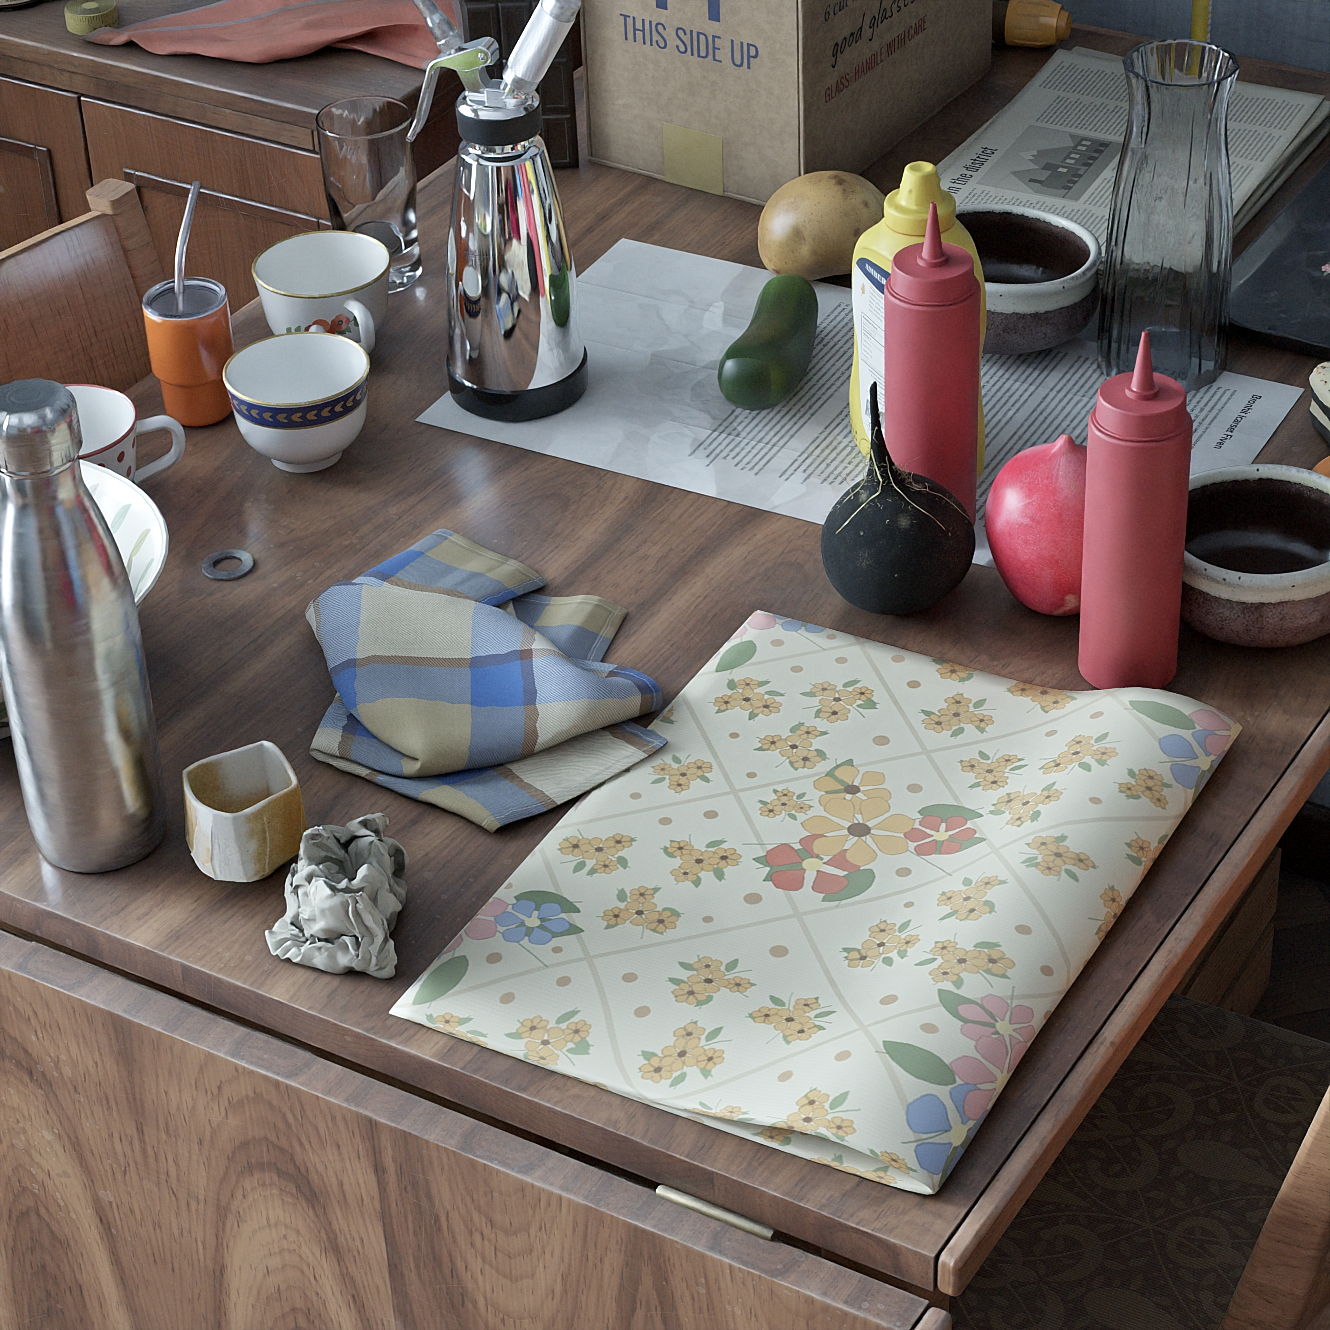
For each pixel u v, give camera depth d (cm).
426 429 196.5
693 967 153.6
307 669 175.9
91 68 236.7
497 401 195.7
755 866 159.8
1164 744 163.6
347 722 170.2
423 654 171.8
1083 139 221.2
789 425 195.2
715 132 218.2
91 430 191.5
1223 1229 177.2
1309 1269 146.4
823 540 176.2
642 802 164.5
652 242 215.5
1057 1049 148.5
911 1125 142.1
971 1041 146.1
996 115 225.1
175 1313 168.5
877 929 155.2
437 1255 153.1
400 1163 150.8
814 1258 141.5
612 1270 146.4
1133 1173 181.2
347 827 156.2
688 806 164.0
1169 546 166.1
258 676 175.6
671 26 215.6
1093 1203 179.4
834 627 177.4
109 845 160.6
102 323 204.2
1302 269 208.5
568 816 164.0
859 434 191.0
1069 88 227.9
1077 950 152.0
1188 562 170.7
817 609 178.9
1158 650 169.7
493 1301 152.7
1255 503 179.0
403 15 237.5
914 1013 147.7
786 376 192.5
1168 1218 178.1
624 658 175.7
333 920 152.9
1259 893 253.3
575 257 214.2
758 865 159.9
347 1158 152.8
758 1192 142.0
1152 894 157.5
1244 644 171.5
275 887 160.4
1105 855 156.8
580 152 227.1
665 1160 144.3
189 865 162.1
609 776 166.1
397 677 170.3
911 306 174.8
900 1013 147.9
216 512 189.6
